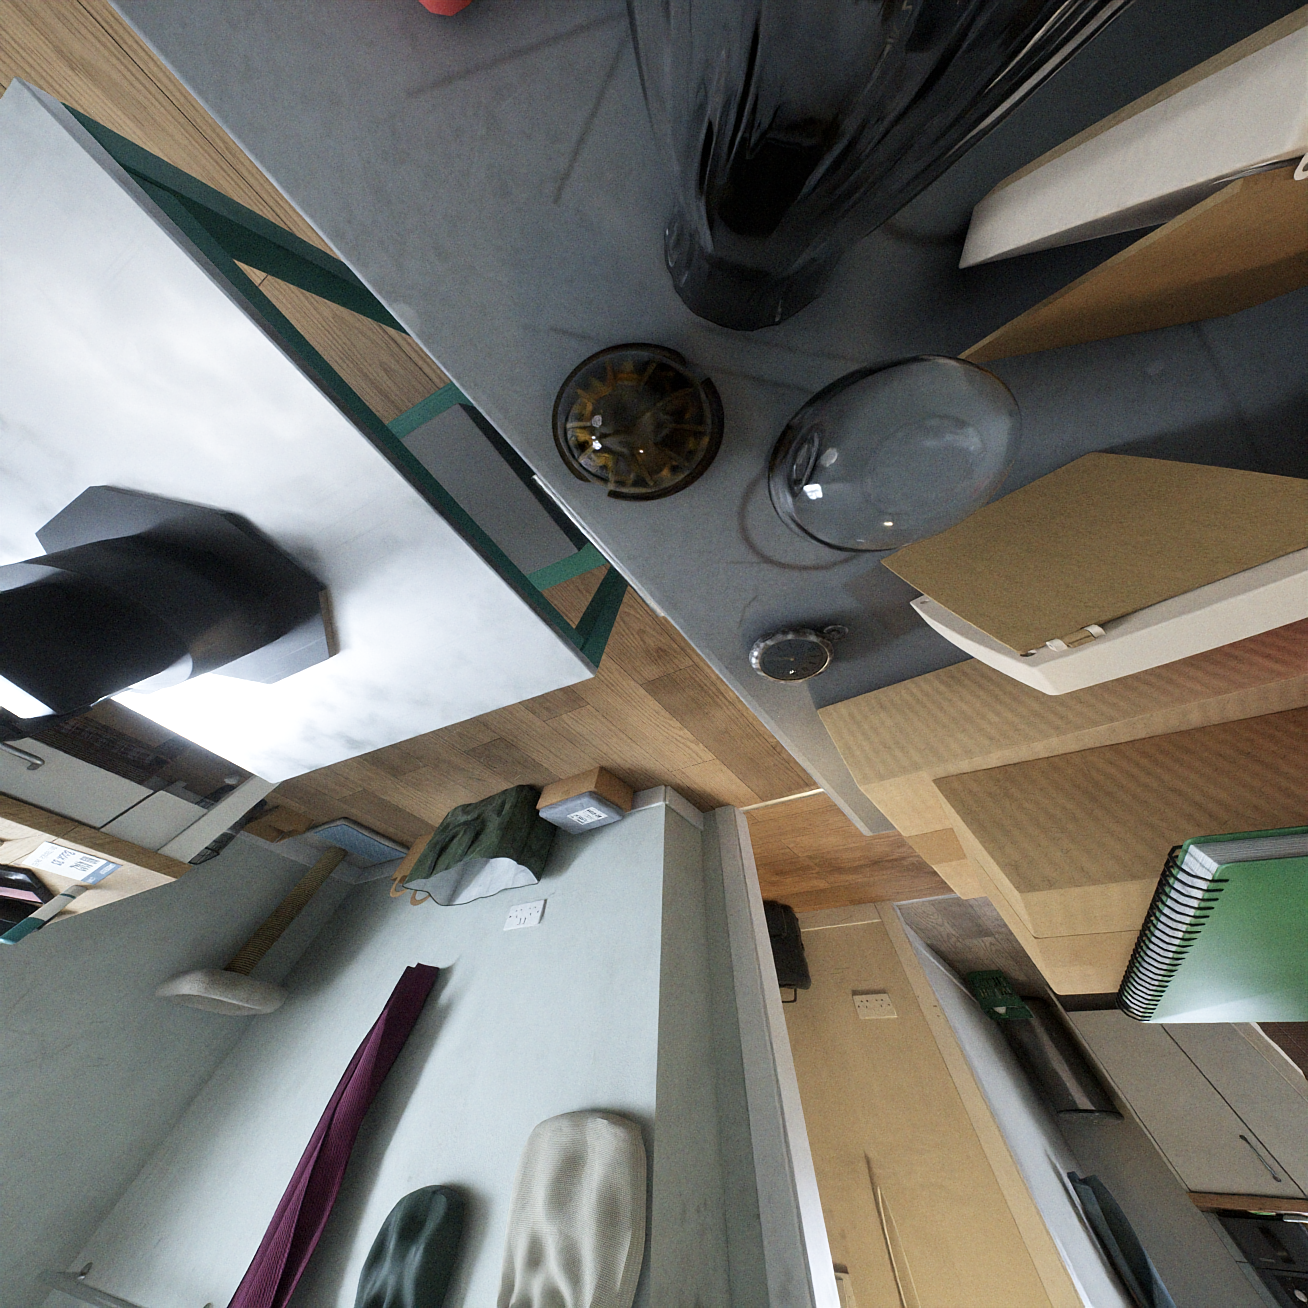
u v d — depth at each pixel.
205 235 0.242
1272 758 0.171
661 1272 0.669
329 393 0.264
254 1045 1.512
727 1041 1.038
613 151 0.149
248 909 1.794
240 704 0.441
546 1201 0.726
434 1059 1.131
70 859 0.667
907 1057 1.607
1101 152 0.102
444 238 0.166
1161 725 0.194
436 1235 0.773
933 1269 1.230
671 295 0.172
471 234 0.165
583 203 0.158
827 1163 1.487
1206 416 0.186
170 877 0.692
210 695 0.435
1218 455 0.195
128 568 0.278
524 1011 1.121
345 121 0.149
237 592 0.323
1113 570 0.154
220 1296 0.910
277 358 0.248
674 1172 0.778
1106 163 0.102
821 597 0.252
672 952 1.113
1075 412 0.188
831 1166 1.477
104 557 0.279
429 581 0.335
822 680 0.291
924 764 0.227
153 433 0.279
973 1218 1.266
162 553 0.301
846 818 1.669
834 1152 1.500
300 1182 0.936
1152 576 0.145
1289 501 0.135
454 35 0.136
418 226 0.164
